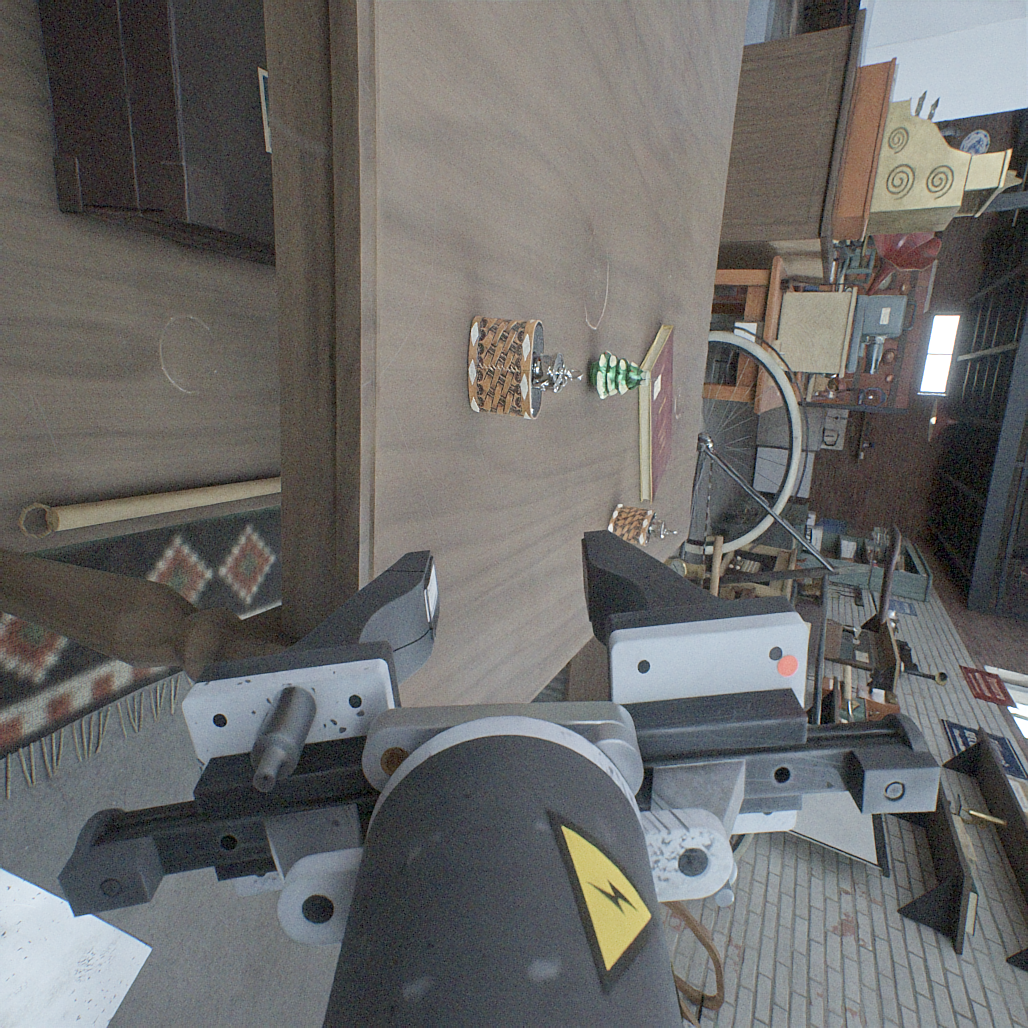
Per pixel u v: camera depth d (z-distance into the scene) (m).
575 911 0.090
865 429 9.903
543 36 0.470
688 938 2.559
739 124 2.663
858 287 8.158
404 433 0.368
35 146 0.700
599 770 0.115
